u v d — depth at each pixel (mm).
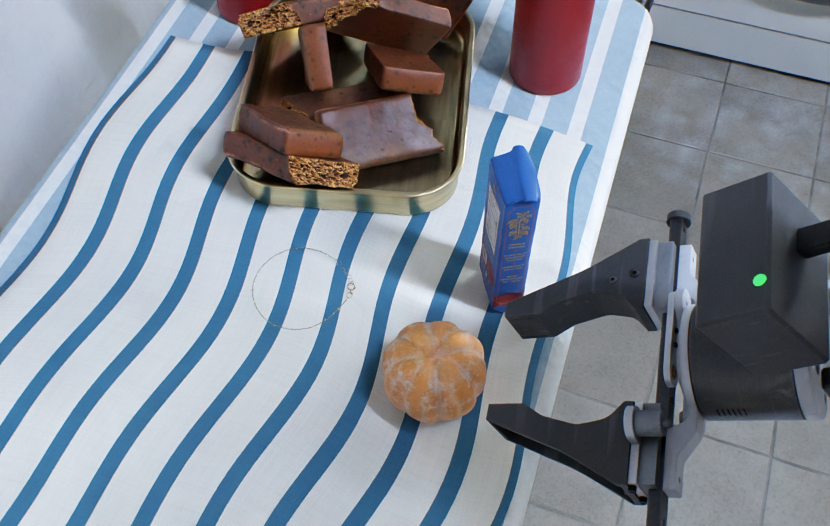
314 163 586
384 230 619
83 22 874
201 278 596
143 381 554
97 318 579
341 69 700
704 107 1904
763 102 1912
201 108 682
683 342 436
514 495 516
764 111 1898
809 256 375
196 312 582
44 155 874
